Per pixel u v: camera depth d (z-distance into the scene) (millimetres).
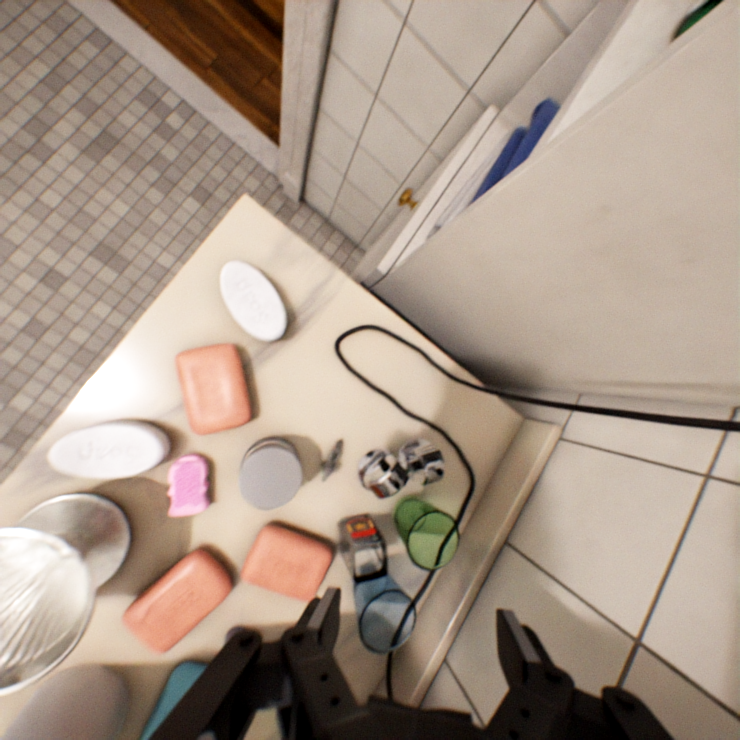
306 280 385
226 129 1159
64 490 317
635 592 274
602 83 226
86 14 1041
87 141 1040
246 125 1178
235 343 362
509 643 130
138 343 335
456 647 371
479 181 457
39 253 1004
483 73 529
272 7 1206
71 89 1028
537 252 272
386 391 413
